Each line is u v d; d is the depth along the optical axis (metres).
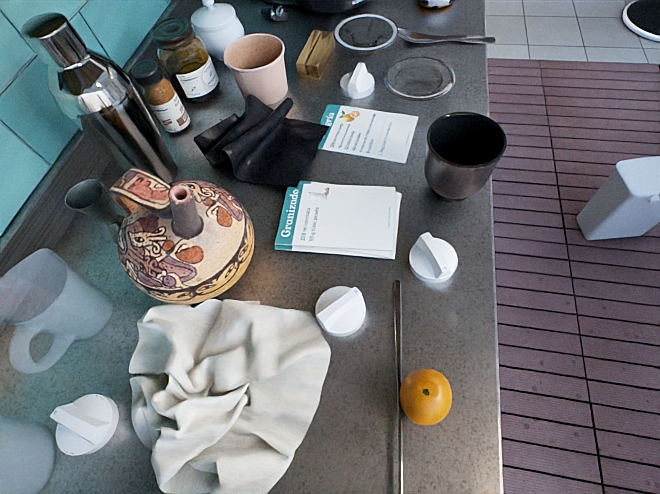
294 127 0.562
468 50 0.638
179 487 0.337
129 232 0.362
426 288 0.424
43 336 0.430
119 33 0.566
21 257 0.447
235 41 0.579
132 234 0.360
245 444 0.355
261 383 0.383
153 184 0.328
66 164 0.492
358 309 0.401
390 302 0.419
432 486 0.329
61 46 0.355
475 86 0.590
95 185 0.438
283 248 0.457
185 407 0.342
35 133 0.456
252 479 0.327
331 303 0.404
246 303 0.413
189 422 0.342
